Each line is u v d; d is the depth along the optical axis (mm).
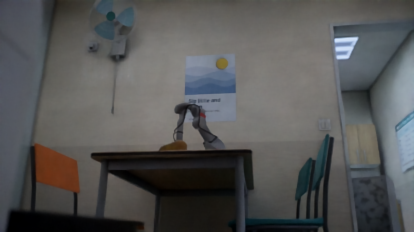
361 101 5991
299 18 3183
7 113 545
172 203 2794
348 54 4892
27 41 600
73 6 3531
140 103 3105
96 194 2892
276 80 3019
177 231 2722
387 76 5177
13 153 555
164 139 2972
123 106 3115
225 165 1707
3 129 535
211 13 3312
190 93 3076
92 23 3438
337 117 2854
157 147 2957
